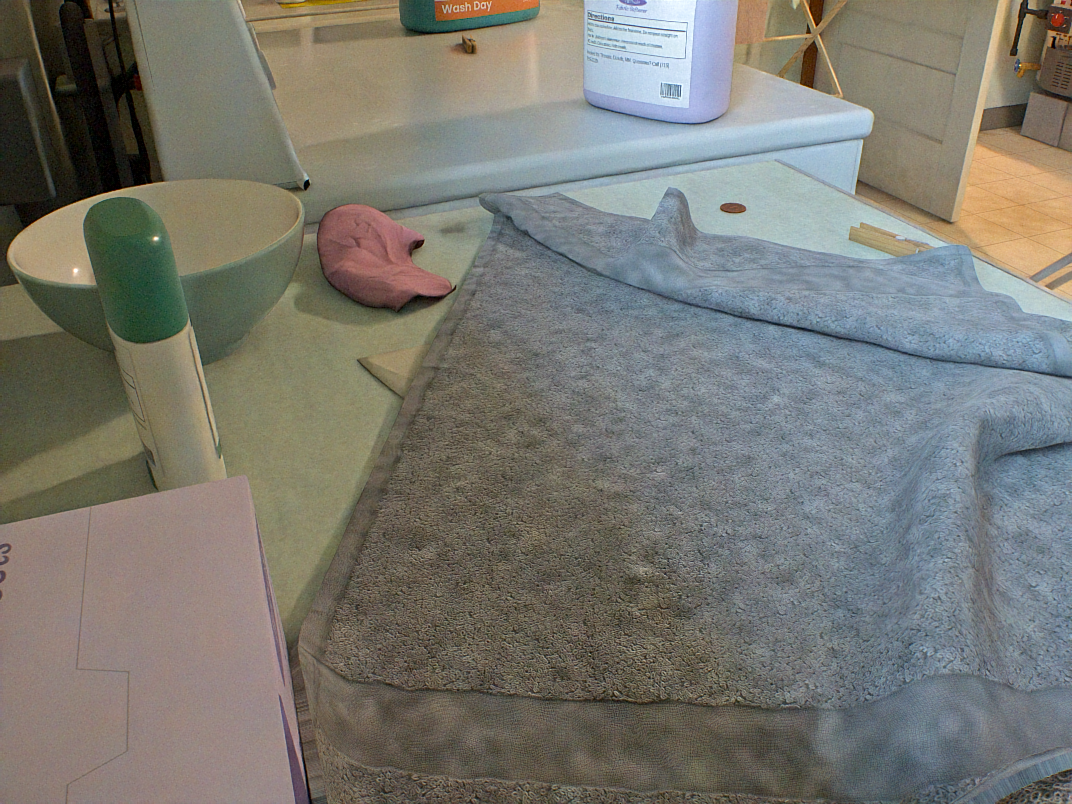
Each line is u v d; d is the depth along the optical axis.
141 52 0.632
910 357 0.470
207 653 0.216
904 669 0.278
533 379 0.459
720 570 0.339
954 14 2.848
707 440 0.411
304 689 0.265
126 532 0.255
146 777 0.187
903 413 0.425
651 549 0.348
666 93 0.843
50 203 0.638
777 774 0.264
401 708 0.289
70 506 0.385
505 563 0.345
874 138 3.289
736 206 0.668
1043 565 0.336
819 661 0.300
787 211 0.662
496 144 0.815
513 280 0.560
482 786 0.265
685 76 0.827
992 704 0.270
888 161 3.249
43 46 1.335
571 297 0.537
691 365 0.467
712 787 0.261
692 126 0.852
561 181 0.803
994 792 0.213
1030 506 0.366
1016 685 0.286
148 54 0.633
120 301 0.332
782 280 0.519
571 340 0.492
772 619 0.317
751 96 0.944
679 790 0.262
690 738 0.276
